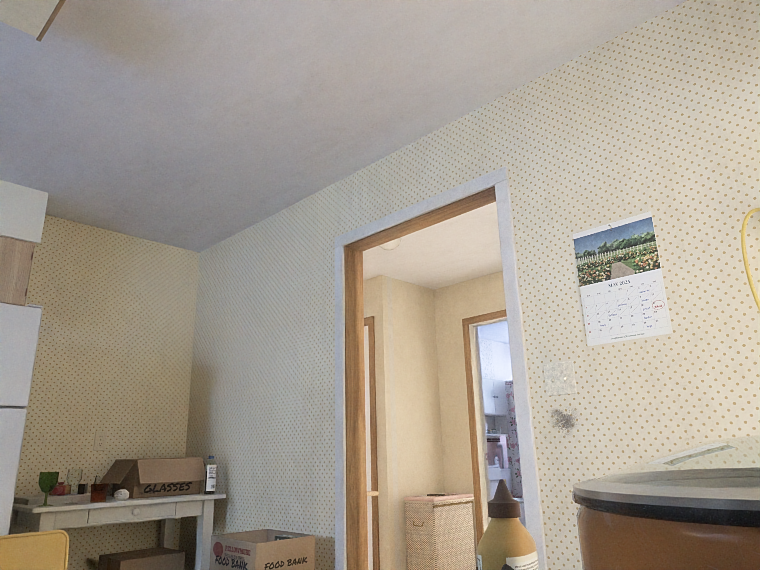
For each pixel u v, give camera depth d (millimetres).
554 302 2098
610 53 2130
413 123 2648
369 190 2972
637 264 1903
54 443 3270
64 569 1069
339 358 2862
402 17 2005
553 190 2191
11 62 2179
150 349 3796
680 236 1827
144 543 3500
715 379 1681
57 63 2190
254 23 2015
